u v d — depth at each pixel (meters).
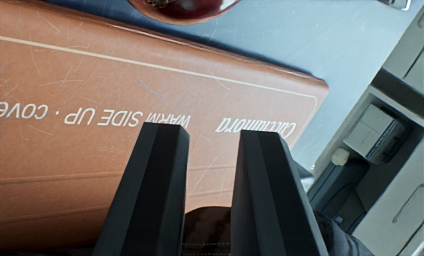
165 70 0.250
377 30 0.464
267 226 0.065
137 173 0.077
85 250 0.260
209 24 0.281
